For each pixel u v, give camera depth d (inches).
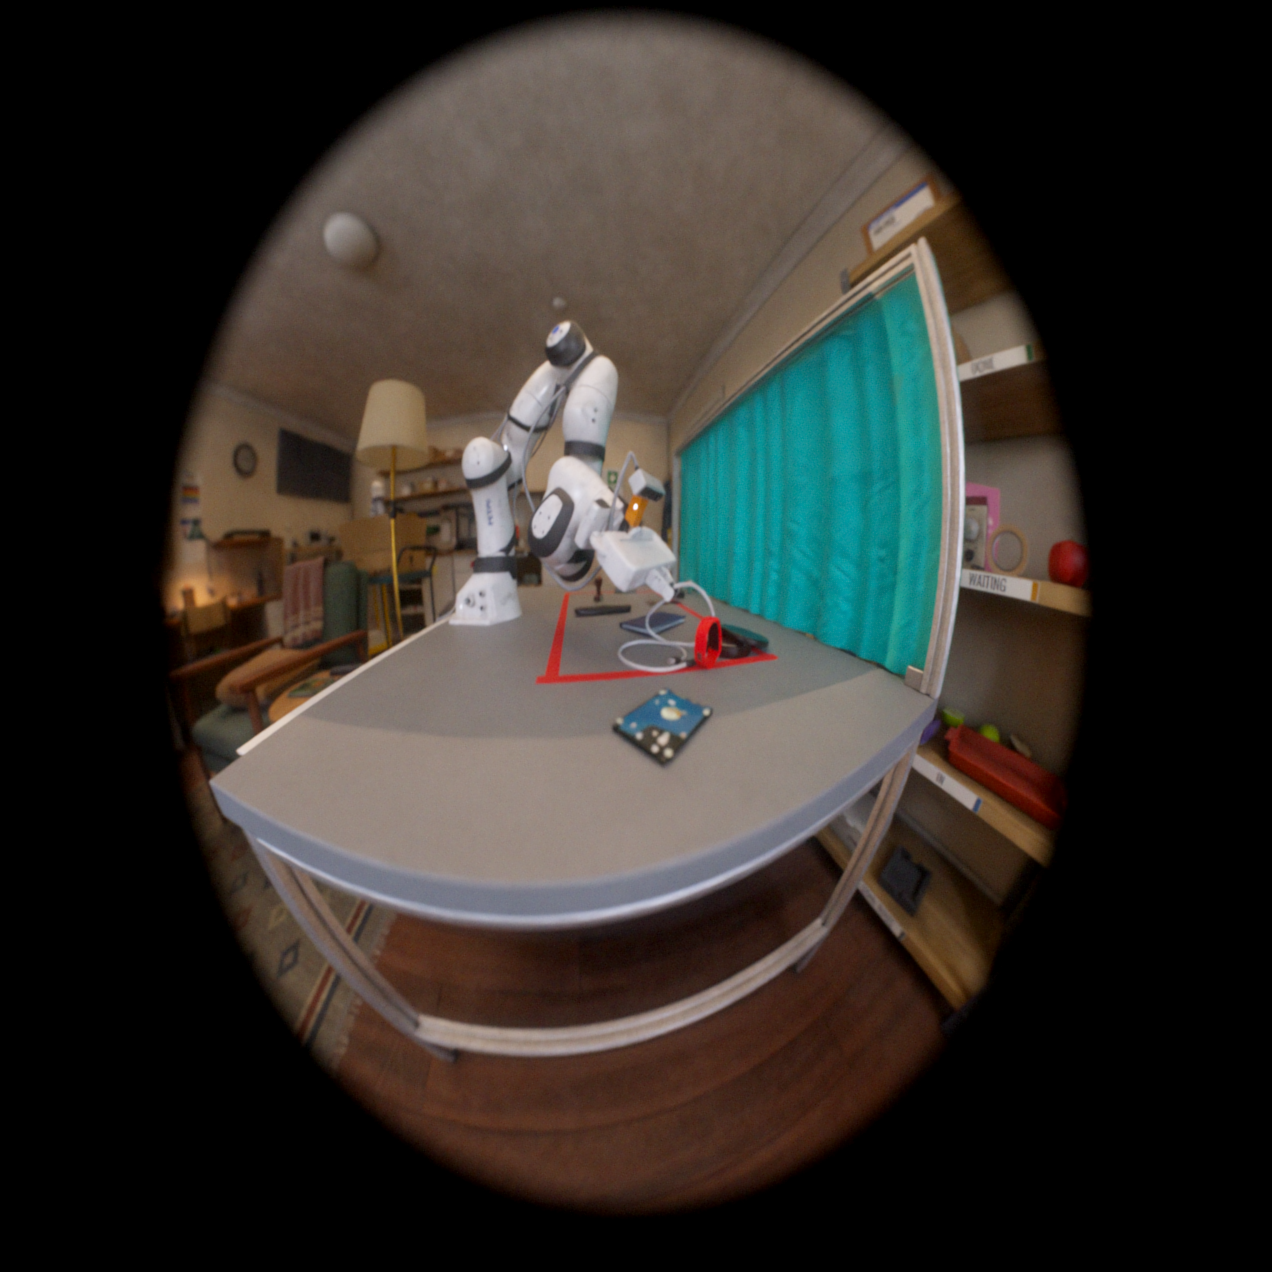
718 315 55.26
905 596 11.50
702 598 39.49
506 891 4.15
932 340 5.91
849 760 6.78
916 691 9.68
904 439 10.23
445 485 100.60
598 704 11.41
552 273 43.59
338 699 8.46
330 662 32.15
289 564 55.05
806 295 32.27
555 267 42.08
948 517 7.46
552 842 5.27
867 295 8.96
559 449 115.33
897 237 8.01
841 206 17.17
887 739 7.12
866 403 12.54
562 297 51.30
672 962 18.01
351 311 30.02
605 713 10.75
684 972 16.99
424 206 19.38
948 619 7.83
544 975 16.30
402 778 5.90
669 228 33.32
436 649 16.42
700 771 7.57
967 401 8.75
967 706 14.75
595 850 5.18
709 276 43.58
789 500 22.49
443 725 8.78
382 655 14.59
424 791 5.75
